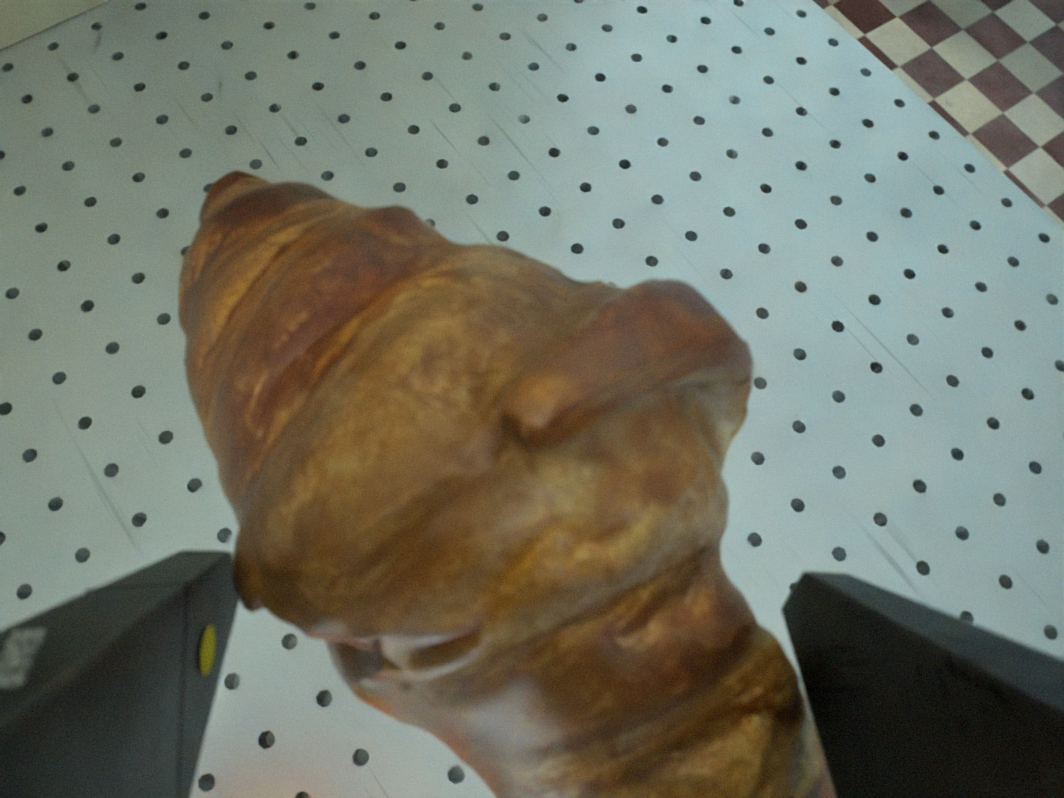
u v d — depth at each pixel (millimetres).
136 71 403
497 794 102
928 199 396
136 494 323
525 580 86
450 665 90
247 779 286
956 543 331
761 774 93
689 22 433
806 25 437
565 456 85
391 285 103
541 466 85
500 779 99
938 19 1636
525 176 390
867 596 98
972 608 321
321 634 96
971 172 409
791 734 100
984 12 1651
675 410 100
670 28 430
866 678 93
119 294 356
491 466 86
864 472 341
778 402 351
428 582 86
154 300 355
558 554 86
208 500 323
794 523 331
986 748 71
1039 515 337
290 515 89
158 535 317
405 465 85
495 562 85
